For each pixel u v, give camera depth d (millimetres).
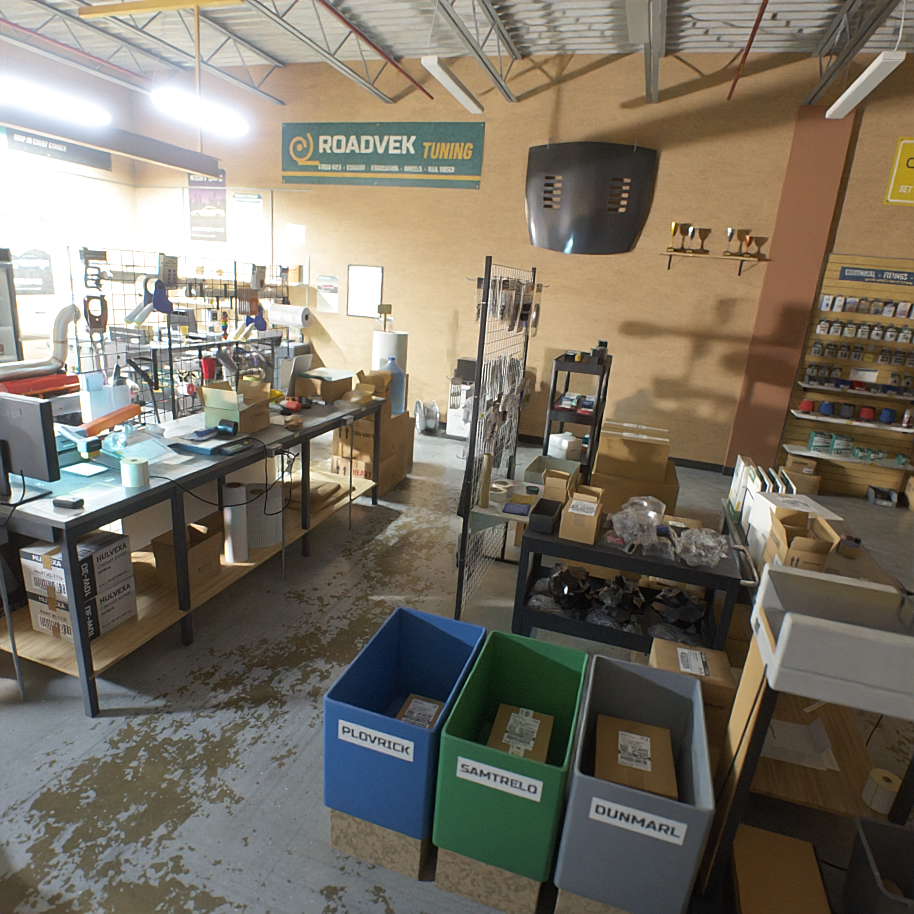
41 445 2122
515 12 5137
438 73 4256
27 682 2541
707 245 6052
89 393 2900
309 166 7129
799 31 4987
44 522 2122
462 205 6706
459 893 1799
